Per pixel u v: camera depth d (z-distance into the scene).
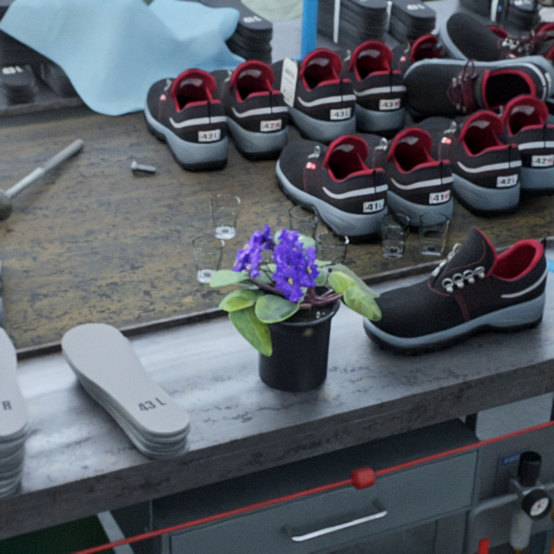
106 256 2.251
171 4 2.957
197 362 2.007
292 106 2.678
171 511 1.932
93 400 1.915
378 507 2.032
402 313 2.023
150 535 1.840
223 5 3.029
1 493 1.727
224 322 2.102
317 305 1.939
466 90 2.554
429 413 2.001
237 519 1.939
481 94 2.536
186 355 2.021
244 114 2.543
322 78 2.740
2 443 1.682
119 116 2.713
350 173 2.417
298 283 1.902
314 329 1.910
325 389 1.967
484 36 2.691
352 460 2.051
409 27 3.092
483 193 2.406
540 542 2.648
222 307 1.927
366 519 2.007
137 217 2.368
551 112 2.650
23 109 2.705
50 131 2.639
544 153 2.421
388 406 1.957
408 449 2.080
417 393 1.972
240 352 2.035
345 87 2.582
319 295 1.967
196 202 2.426
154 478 1.825
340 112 2.590
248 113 2.534
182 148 2.508
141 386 1.857
